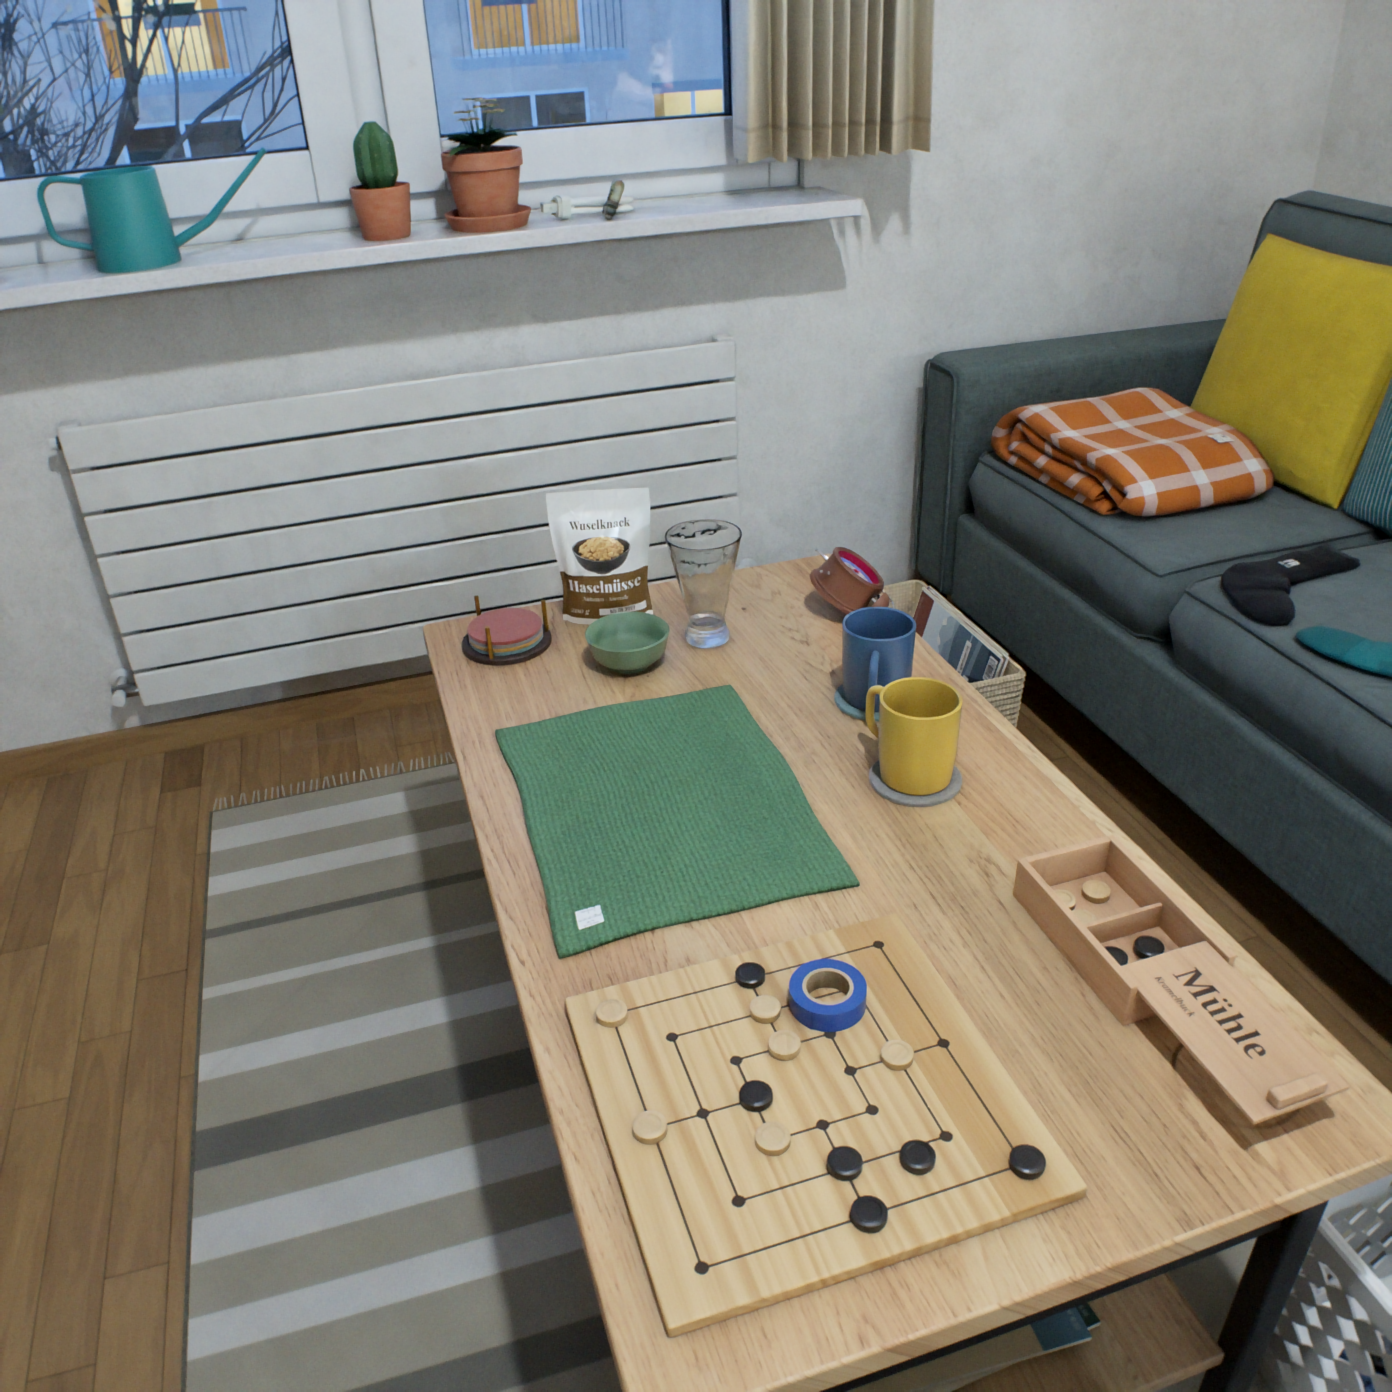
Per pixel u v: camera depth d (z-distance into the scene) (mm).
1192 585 1673
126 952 1711
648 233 1830
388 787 2042
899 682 1202
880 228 2127
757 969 969
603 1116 856
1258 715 1554
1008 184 2159
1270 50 2184
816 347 2202
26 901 1819
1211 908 1698
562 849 1140
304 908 1774
